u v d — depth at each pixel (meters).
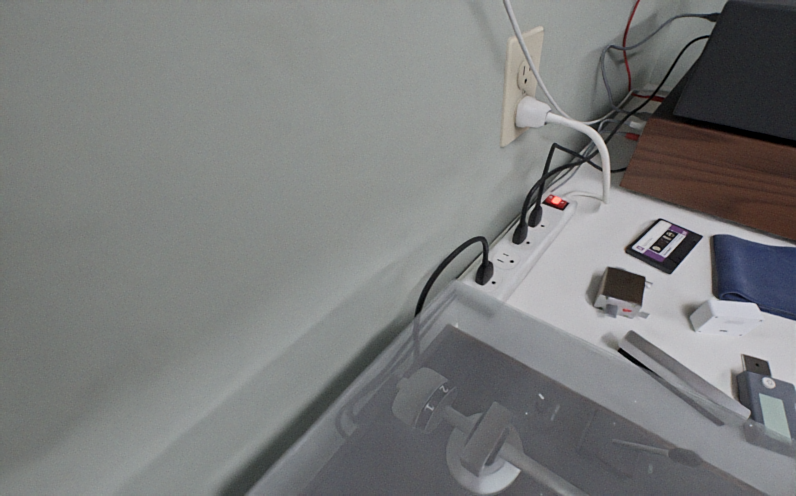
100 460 0.166
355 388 0.313
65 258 0.122
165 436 0.190
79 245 0.124
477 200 0.392
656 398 0.311
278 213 0.186
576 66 0.461
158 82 0.122
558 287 0.403
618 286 0.369
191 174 0.143
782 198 0.423
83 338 0.138
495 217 0.465
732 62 0.363
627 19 0.558
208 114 0.138
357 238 0.249
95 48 0.106
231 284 0.181
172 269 0.154
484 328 0.361
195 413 0.200
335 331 0.278
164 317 0.160
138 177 0.129
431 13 0.211
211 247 0.164
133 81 0.116
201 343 0.182
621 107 0.852
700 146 0.434
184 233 0.151
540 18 0.324
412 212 0.293
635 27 0.621
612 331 0.361
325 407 0.319
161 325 0.161
